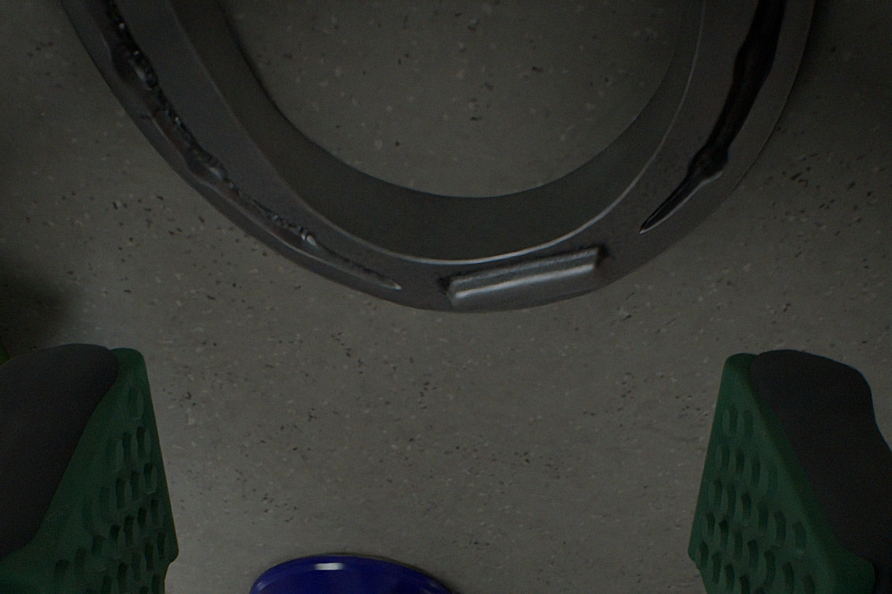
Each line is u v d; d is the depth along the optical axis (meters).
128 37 0.209
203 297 0.287
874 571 0.085
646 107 0.229
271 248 0.252
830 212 0.252
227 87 0.219
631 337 0.292
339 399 0.322
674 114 0.216
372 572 0.400
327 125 0.238
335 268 0.256
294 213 0.242
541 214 0.248
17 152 0.249
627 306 0.282
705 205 0.234
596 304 0.282
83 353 0.103
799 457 0.096
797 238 0.259
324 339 0.299
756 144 0.220
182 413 0.332
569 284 0.252
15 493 0.087
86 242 0.273
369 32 0.219
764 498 0.099
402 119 0.236
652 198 0.233
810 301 0.277
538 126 0.236
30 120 0.241
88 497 0.091
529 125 0.236
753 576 0.103
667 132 0.219
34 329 0.302
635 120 0.232
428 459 0.346
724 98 0.211
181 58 0.210
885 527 0.087
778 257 0.265
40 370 0.100
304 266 0.256
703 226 0.258
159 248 0.273
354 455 0.347
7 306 0.295
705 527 0.116
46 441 0.093
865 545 0.086
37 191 0.259
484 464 0.347
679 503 0.361
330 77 0.228
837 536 0.088
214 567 0.416
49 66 0.229
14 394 0.098
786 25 0.198
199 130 0.224
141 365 0.105
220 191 0.238
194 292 0.286
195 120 0.222
